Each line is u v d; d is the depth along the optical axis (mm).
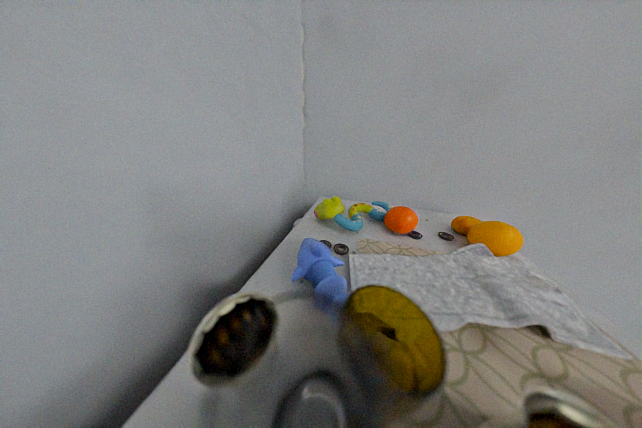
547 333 170
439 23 366
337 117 540
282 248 325
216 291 308
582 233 443
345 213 491
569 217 438
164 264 210
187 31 191
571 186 409
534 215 466
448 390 130
